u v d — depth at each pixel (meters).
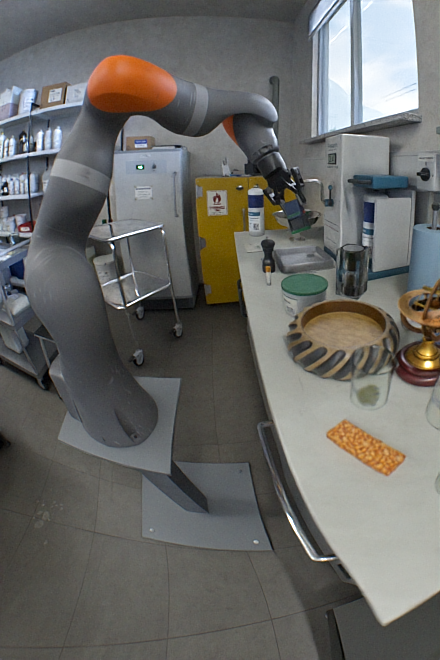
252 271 0.972
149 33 2.162
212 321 2.016
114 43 2.020
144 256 1.927
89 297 0.320
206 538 0.277
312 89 2.165
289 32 2.729
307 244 1.344
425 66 0.904
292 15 2.547
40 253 0.286
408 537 0.106
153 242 1.947
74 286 0.298
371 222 0.941
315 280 0.720
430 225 0.723
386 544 0.100
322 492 0.204
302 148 2.481
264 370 0.459
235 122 0.700
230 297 2.262
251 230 1.463
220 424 1.015
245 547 0.283
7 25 0.714
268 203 2.292
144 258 1.928
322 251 1.133
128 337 1.576
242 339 1.817
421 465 0.236
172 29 2.253
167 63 2.307
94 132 0.399
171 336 1.719
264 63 2.689
